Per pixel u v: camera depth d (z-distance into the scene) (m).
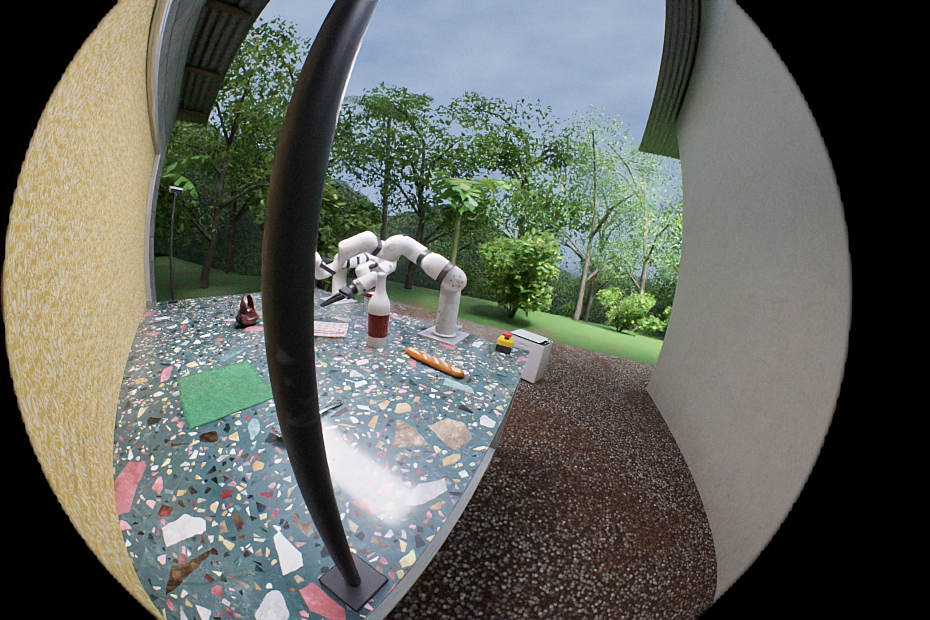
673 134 1.507
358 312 1.271
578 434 1.359
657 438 1.101
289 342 0.062
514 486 0.961
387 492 0.277
